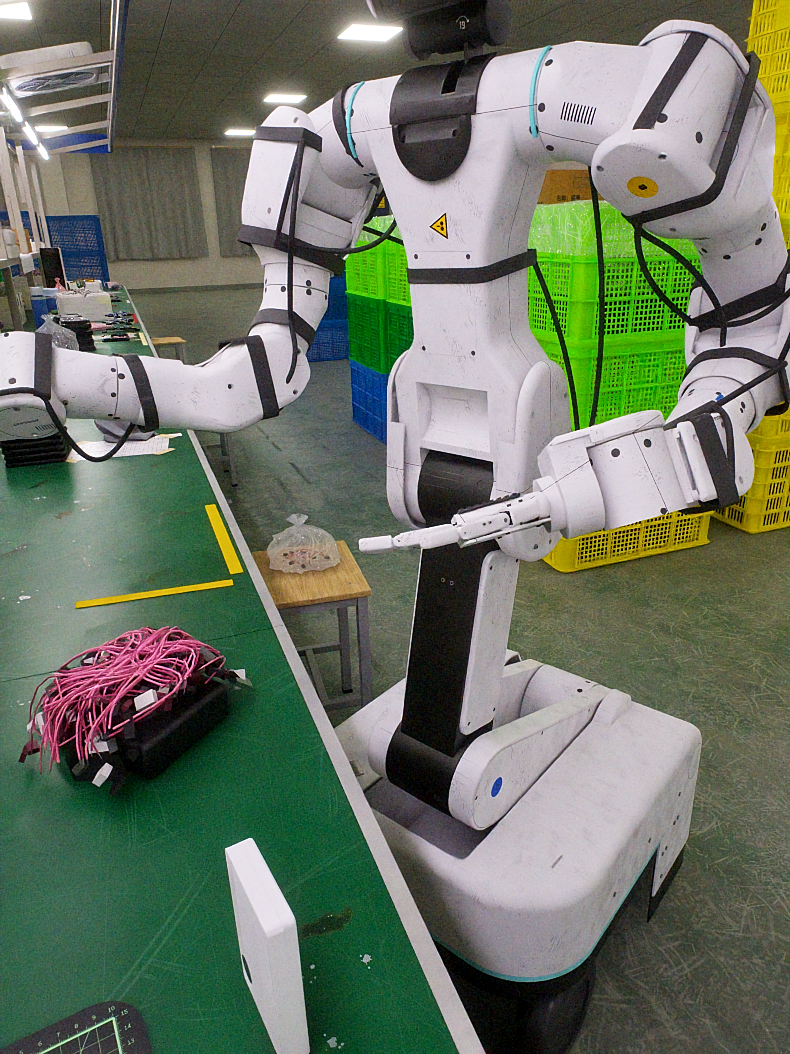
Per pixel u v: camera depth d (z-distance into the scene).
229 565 1.044
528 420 0.854
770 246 0.784
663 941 1.304
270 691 0.755
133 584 0.996
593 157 0.699
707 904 1.372
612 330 2.453
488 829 1.270
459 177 0.777
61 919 0.508
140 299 15.070
